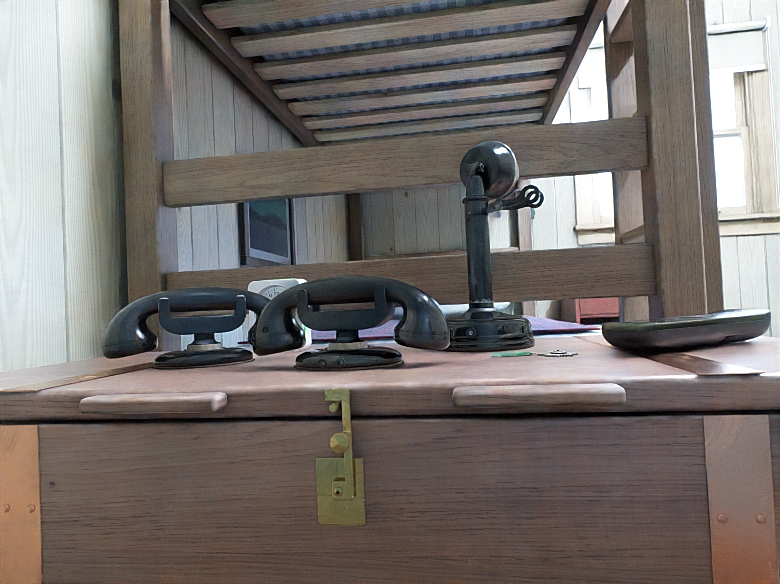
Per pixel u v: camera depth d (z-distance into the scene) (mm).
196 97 1306
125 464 436
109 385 467
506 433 389
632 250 850
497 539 389
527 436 387
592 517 379
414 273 904
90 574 439
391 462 402
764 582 360
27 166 782
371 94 1760
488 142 706
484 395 371
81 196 891
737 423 364
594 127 863
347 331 530
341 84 1636
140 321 590
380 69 1587
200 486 426
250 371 527
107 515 438
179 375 521
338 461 407
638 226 1112
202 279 964
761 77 2699
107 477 439
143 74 967
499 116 1989
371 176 918
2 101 745
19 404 452
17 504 450
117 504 437
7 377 581
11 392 458
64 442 445
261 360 644
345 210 2952
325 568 409
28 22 798
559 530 383
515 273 878
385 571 402
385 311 512
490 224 2916
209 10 1208
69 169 867
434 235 2962
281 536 415
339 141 2238
